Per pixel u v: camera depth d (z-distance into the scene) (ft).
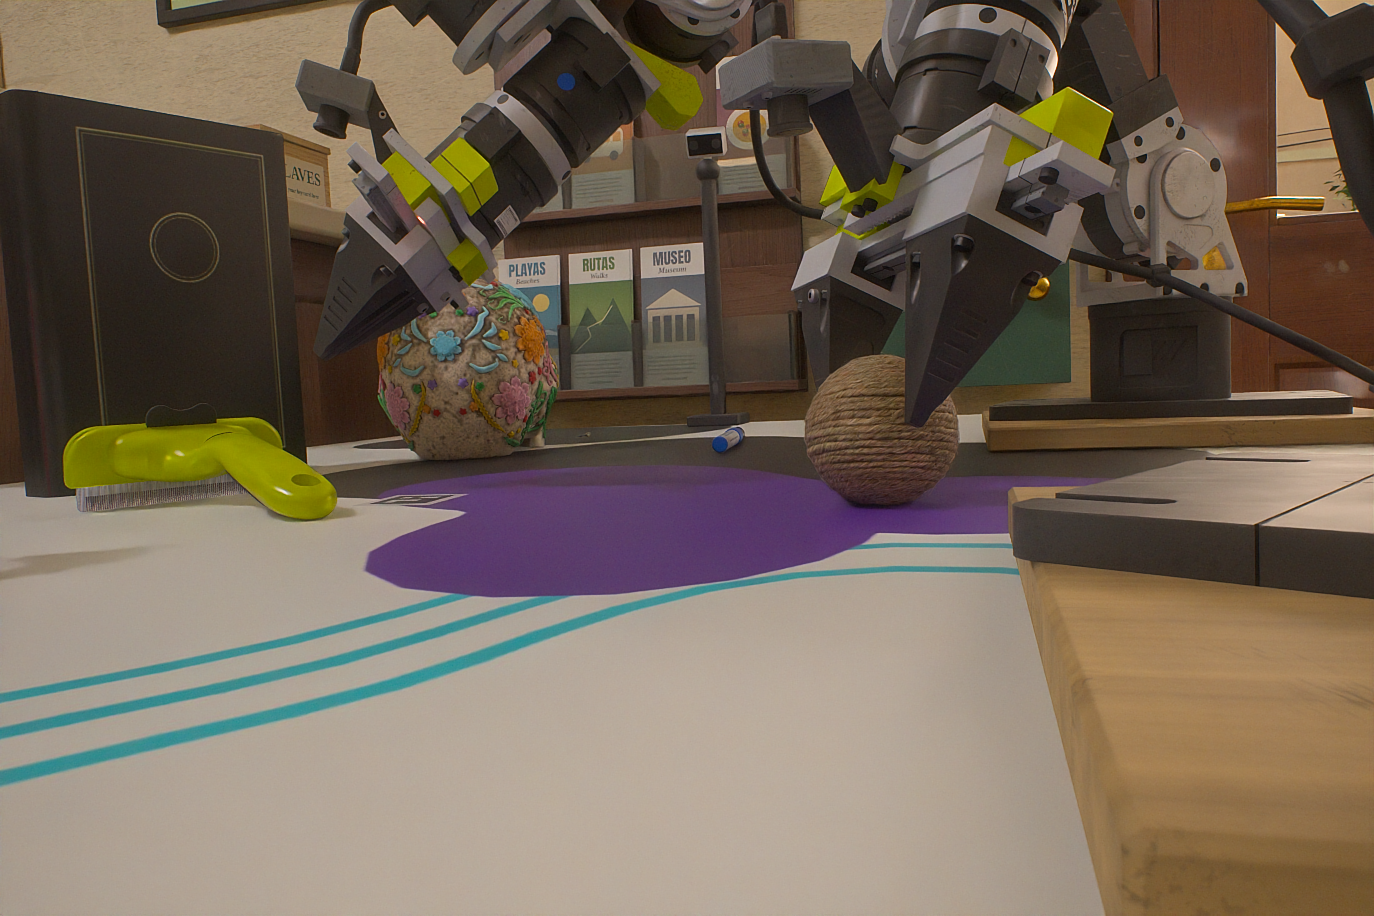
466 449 2.411
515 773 0.436
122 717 0.538
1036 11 1.218
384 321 1.703
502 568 0.935
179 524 1.391
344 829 0.386
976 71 1.199
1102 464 1.621
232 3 5.463
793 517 1.182
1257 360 4.375
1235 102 4.305
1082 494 0.658
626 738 0.472
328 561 1.020
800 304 1.463
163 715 0.538
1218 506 0.577
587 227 5.075
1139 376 2.077
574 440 3.055
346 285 1.577
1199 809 0.262
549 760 0.449
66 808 0.418
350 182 5.453
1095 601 0.495
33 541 1.280
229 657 0.655
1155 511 0.569
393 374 2.401
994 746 0.441
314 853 0.367
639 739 0.470
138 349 2.007
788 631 0.657
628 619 0.711
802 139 4.801
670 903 0.321
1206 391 2.020
